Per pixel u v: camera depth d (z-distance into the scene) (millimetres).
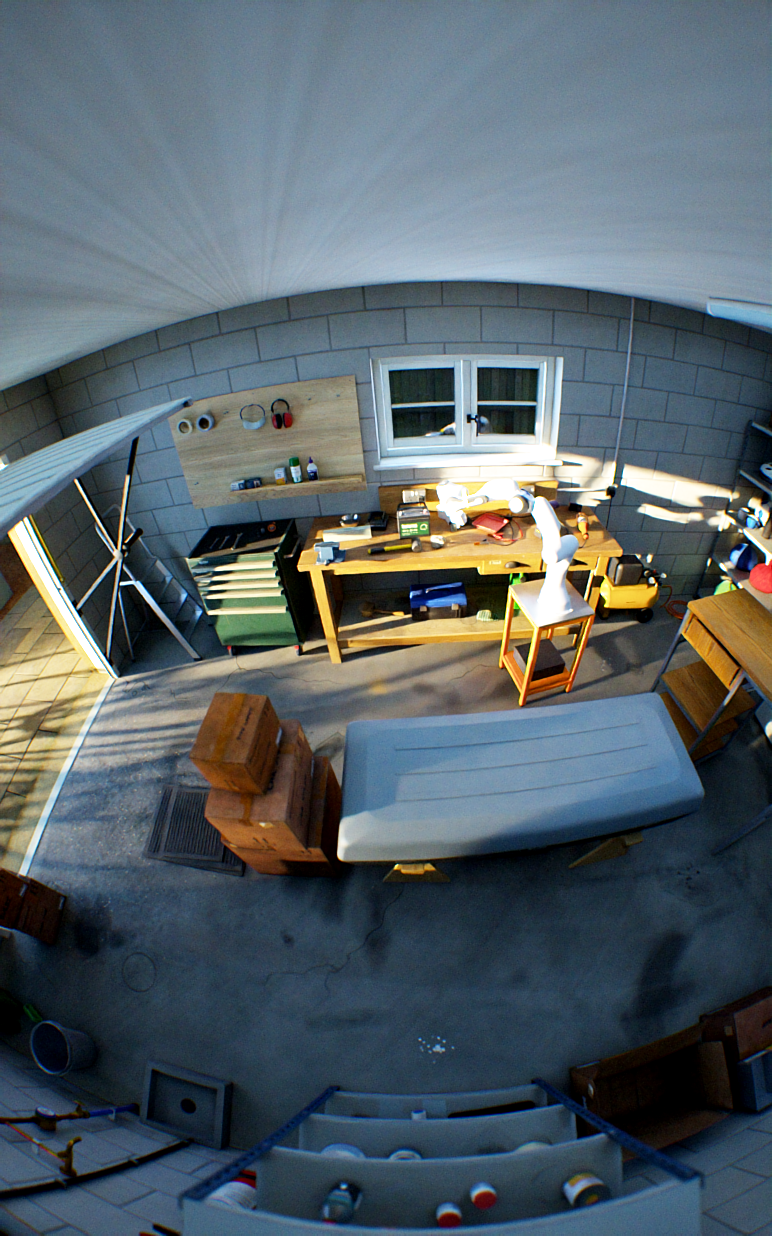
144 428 1385
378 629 2959
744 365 2015
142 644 3338
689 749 1875
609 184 297
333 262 988
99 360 2081
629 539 2996
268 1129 812
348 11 64
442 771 1488
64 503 2476
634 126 154
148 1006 1221
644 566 2861
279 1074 1046
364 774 1506
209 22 53
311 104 158
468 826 1322
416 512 2515
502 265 1189
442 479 2741
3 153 79
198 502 2797
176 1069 951
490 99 157
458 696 2730
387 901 1742
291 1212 261
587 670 2793
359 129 209
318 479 2665
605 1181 268
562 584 2203
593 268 1023
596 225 497
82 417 2320
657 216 369
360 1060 1121
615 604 2998
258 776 1336
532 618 2215
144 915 1612
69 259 330
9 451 1876
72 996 1153
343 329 2116
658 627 3051
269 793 1393
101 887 1698
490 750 1543
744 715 2274
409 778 1479
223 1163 561
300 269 1033
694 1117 492
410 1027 1243
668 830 1811
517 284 1916
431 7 62
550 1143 533
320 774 1800
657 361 2117
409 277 1642
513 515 2744
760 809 1740
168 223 350
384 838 1318
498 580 3267
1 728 2566
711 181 203
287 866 1729
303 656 3120
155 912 1635
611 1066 776
